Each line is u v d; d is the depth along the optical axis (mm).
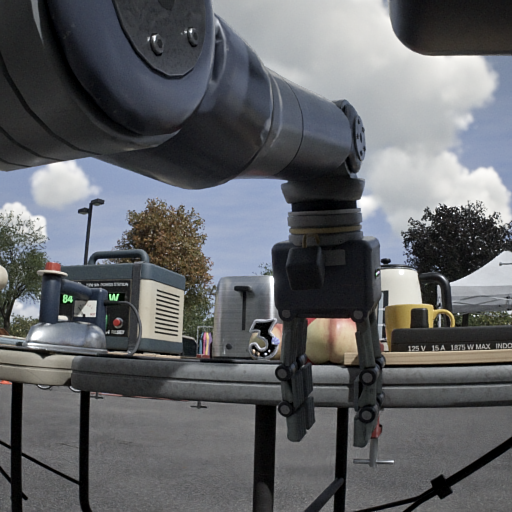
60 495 2495
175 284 1364
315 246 389
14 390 1057
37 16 117
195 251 39611
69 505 2331
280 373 464
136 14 138
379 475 3384
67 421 5701
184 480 3158
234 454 4261
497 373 557
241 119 220
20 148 156
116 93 136
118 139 150
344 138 388
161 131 161
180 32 160
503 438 4781
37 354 775
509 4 285
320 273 378
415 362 592
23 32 119
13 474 1019
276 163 297
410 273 1139
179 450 4333
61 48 122
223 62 198
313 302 443
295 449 4608
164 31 151
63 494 2524
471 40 330
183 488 2935
